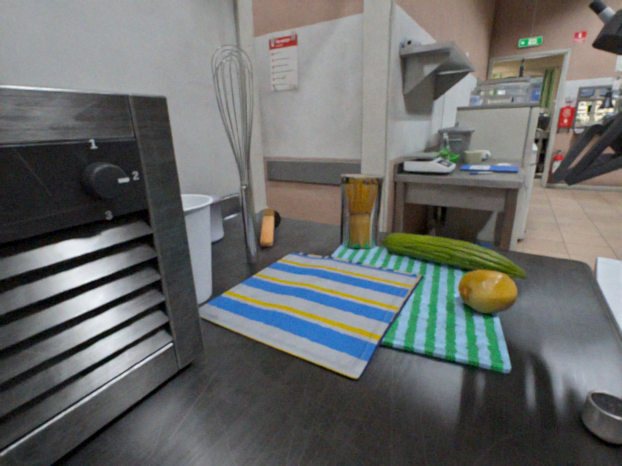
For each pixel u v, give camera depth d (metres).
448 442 0.208
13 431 0.175
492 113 2.374
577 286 0.396
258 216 0.634
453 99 3.136
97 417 0.209
